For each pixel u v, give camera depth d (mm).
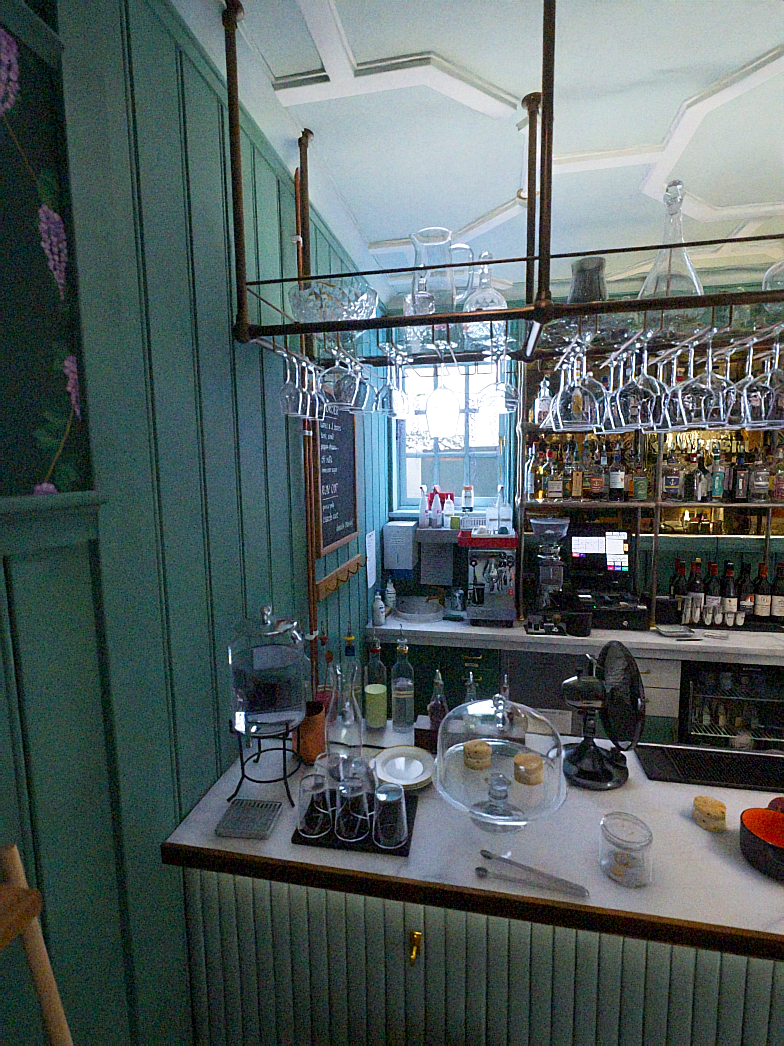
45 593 788
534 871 980
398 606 3047
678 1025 957
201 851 1049
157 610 1052
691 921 876
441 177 1855
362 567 2712
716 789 1224
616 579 3078
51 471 796
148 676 1027
